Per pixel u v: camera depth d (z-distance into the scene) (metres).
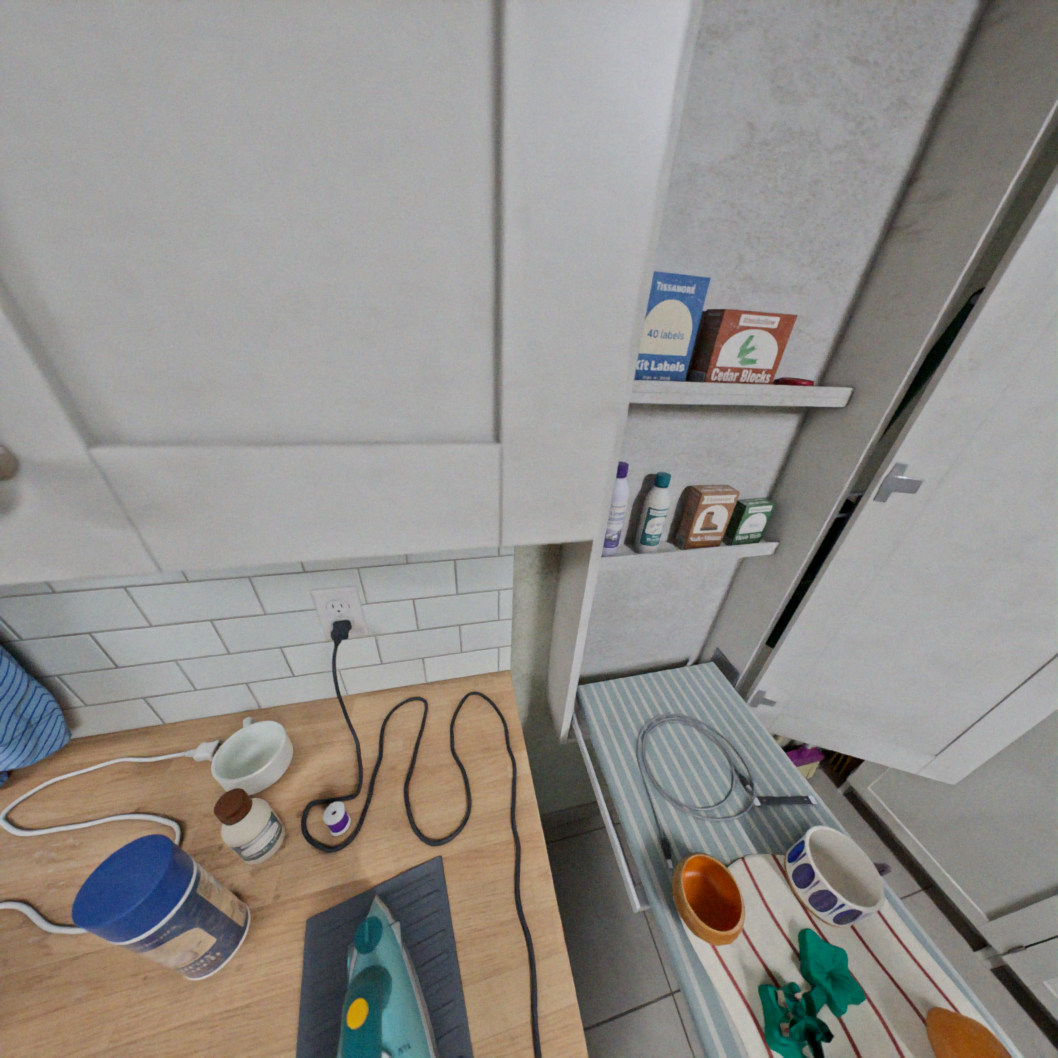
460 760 0.635
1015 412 0.458
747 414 0.598
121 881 0.329
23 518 0.168
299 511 0.196
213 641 0.589
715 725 0.726
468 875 0.505
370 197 0.145
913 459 0.509
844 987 0.431
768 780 0.643
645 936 1.101
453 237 0.157
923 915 1.181
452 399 0.192
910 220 0.472
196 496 0.180
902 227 0.481
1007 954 1.027
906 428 0.501
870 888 0.486
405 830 0.545
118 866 0.338
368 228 0.150
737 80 0.381
